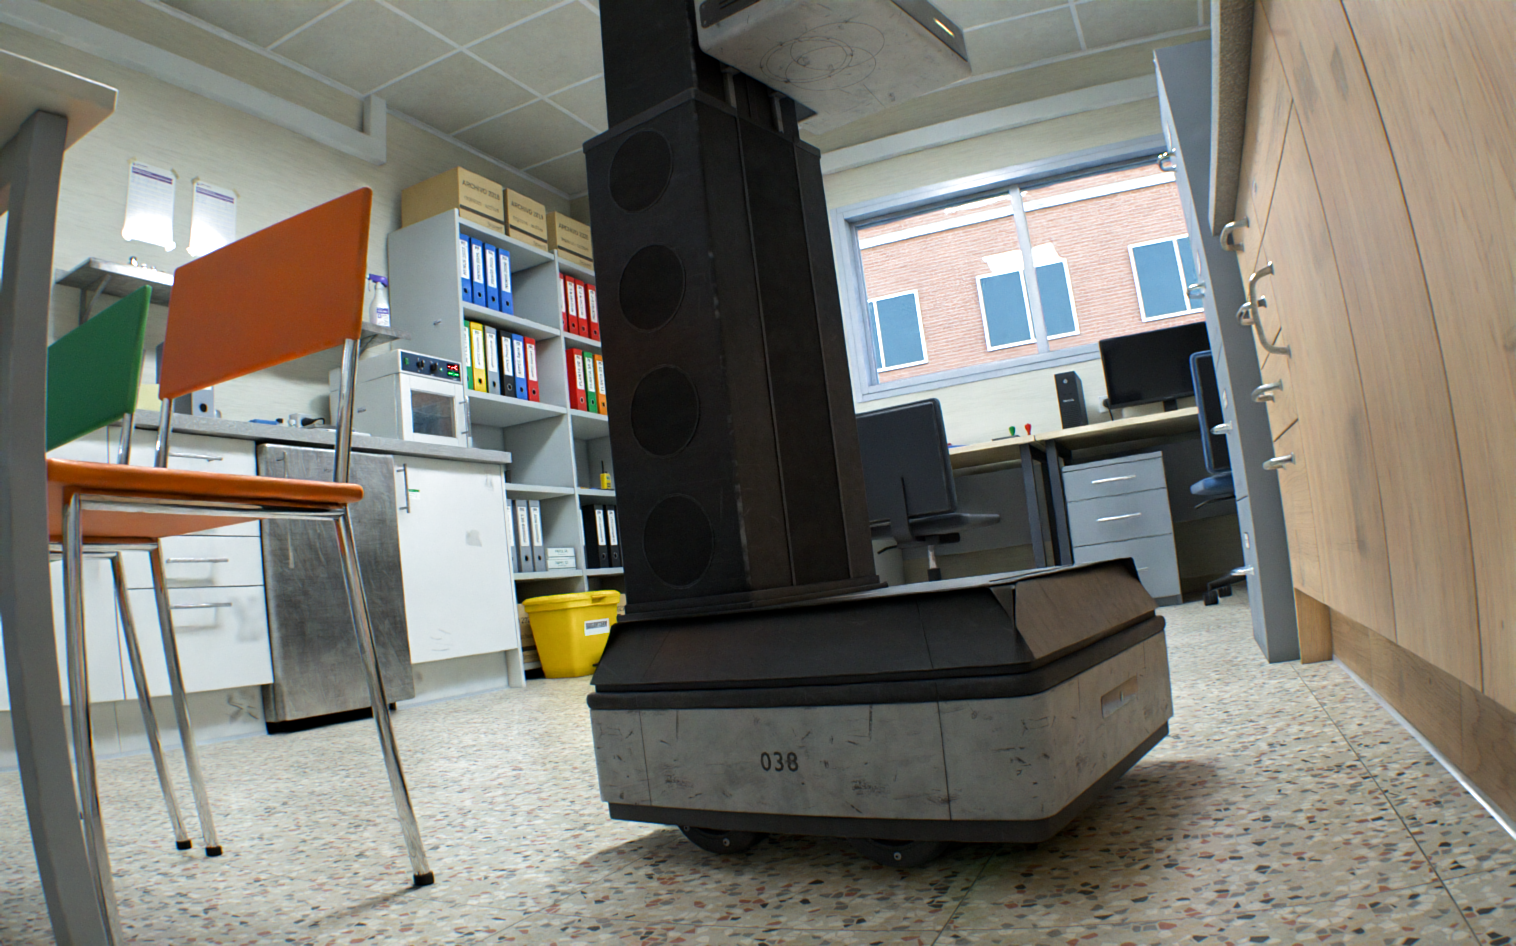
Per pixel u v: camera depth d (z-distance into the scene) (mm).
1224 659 1997
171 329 1222
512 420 4632
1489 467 503
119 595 1188
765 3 1167
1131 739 1034
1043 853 906
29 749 561
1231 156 1437
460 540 3492
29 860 1041
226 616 2508
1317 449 1226
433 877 1023
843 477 1341
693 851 1091
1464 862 604
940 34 1295
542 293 4740
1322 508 1252
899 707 909
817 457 1297
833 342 1380
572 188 5596
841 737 946
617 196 1283
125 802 1527
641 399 1245
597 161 1309
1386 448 798
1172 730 1377
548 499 4647
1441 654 662
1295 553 1651
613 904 912
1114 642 1023
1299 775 986
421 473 3357
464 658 3494
